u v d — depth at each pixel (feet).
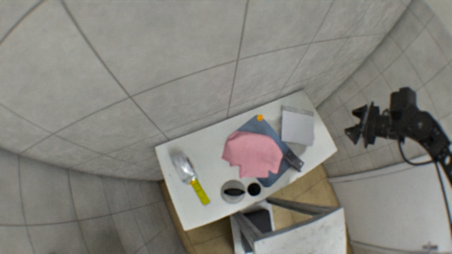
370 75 2.119
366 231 2.510
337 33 1.018
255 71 1.117
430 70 0.821
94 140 1.020
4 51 0.199
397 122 0.625
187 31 0.613
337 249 1.026
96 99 0.700
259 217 3.148
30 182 0.647
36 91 0.431
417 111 0.455
